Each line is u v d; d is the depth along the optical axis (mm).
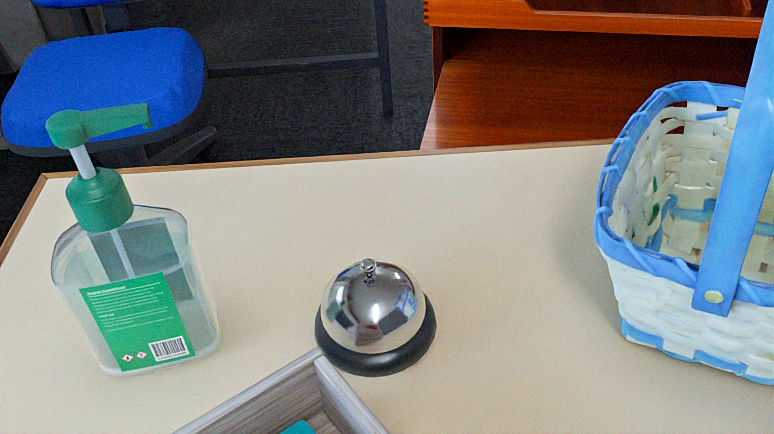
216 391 485
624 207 485
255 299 545
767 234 541
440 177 641
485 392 471
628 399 461
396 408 467
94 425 471
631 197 495
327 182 645
